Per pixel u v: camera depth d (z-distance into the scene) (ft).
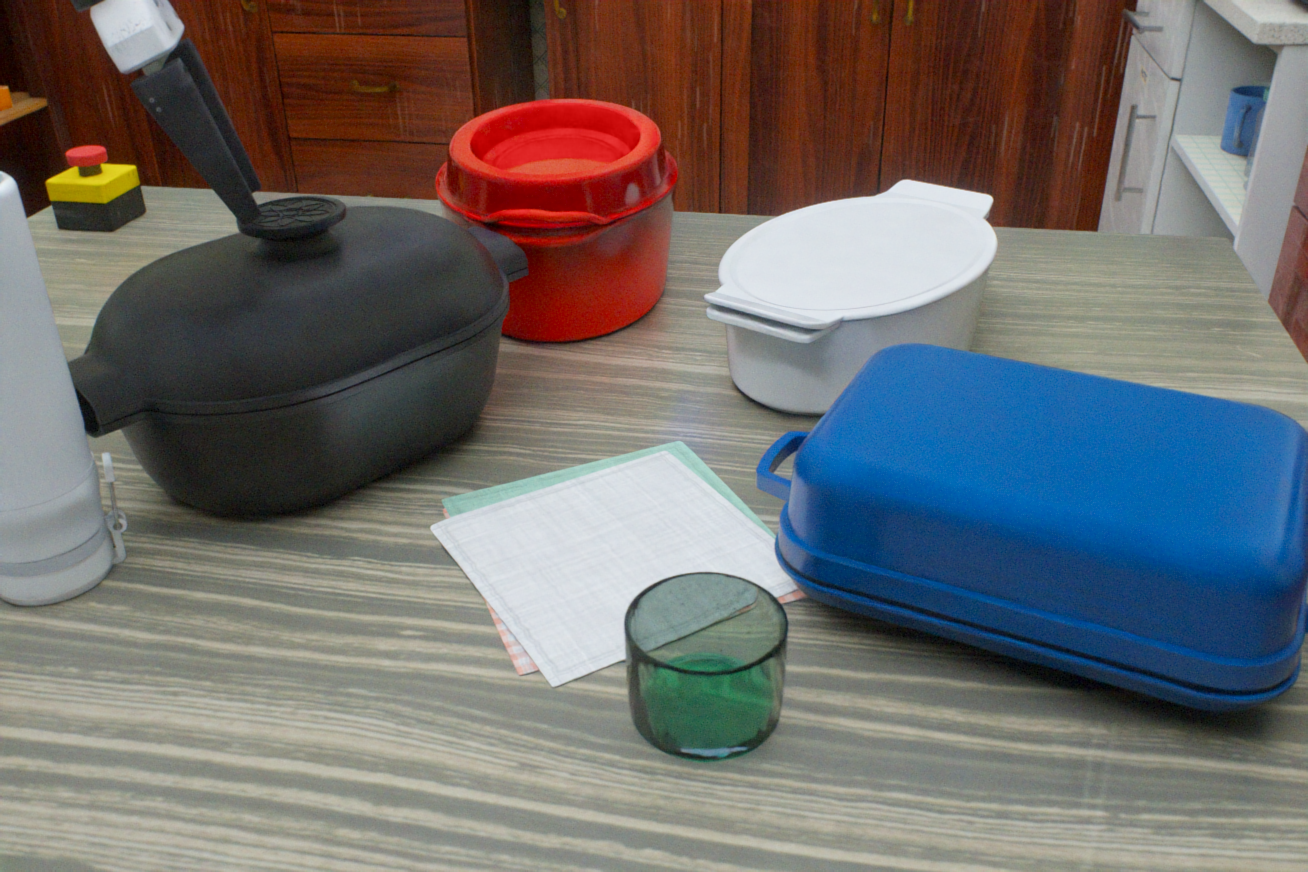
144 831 1.897
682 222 4.315
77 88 9.446
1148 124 6.899
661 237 3.503
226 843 1.874
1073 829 1.875
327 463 2.582
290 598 2.418
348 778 1.990
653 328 3.526
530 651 2.247
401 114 9.021
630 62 8.564
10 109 8.590
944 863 1.822
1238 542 1.913
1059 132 8.329
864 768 1.993
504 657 2.251
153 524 2.658
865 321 2.876
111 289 3.842
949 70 8.217
